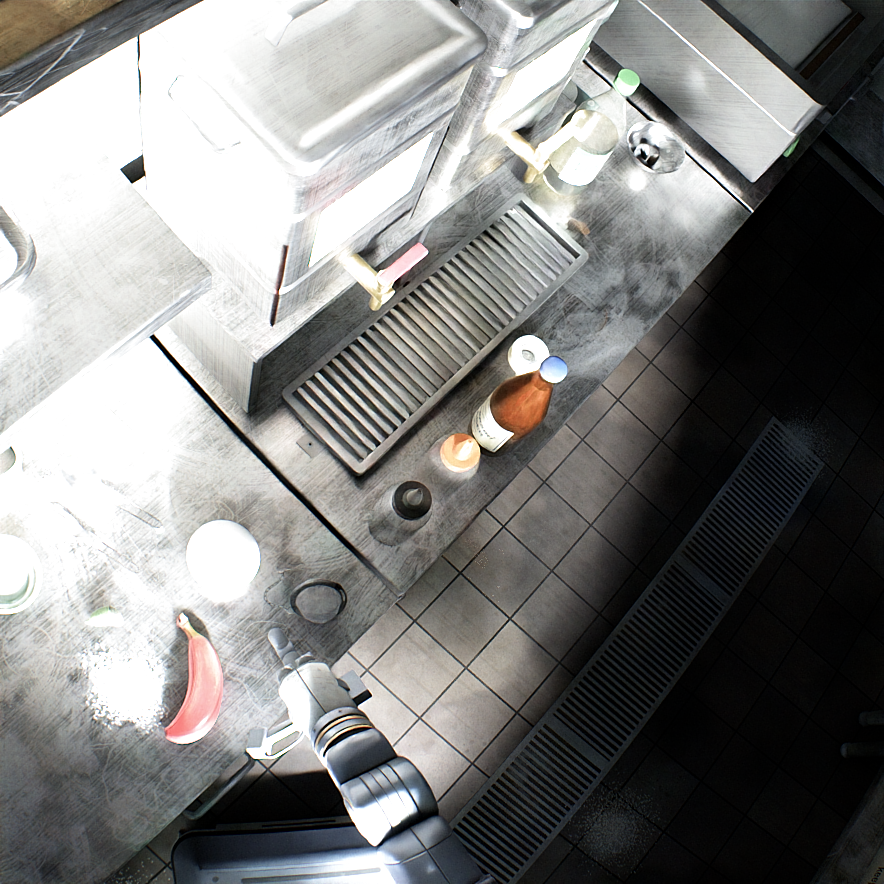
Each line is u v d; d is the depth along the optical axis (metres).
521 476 2.032
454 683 1.744
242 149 0.746
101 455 1.019
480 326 1.263
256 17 0.756
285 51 0.748
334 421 1.125
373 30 0.791
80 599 0.924
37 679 0.858
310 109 0.727
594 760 1.741
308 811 1.512
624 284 1.404
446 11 0.827
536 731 1.740
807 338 2.507
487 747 1.693
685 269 1.458
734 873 1.680
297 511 1.071
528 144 1.159
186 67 0.719
